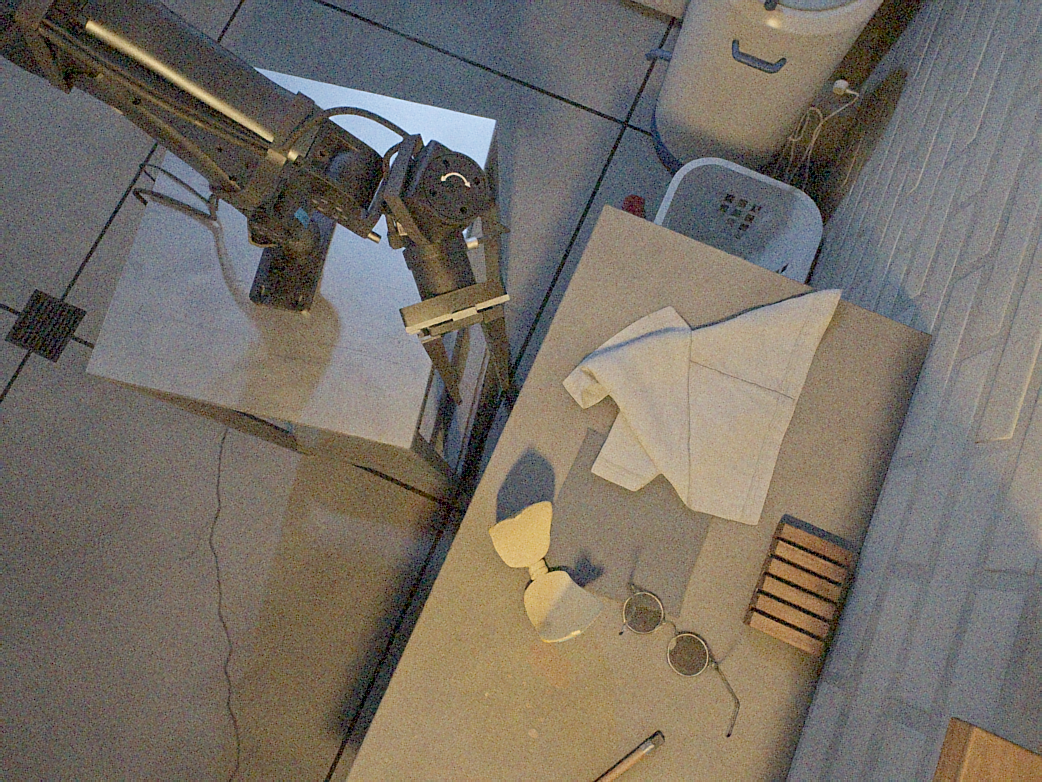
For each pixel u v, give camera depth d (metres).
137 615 1.613
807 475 0.841
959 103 1.135
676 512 0.830
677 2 1.854
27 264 1.782
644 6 1.952
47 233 1.799
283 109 0.558
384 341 0.849
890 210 1.233
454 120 0.910
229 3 1.941
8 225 1.802
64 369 1.728
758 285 0.889
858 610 0.773
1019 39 1.011
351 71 1.902
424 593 1.628
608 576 0.813
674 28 1.938
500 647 0.798
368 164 0.596
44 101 1.874
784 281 0.891
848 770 0.671
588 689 0.790
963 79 1.159
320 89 0.917
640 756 0.766
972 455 0.691
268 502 1.667
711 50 1.413
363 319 0.854
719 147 1.650
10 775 1.544
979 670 0.559
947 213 0.995
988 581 0.594
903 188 1.220
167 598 1.621
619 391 0.830
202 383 0.836
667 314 0.878
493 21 1.938
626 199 1.790
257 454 1.690
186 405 1.039
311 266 0.857
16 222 1.804
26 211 1.811
